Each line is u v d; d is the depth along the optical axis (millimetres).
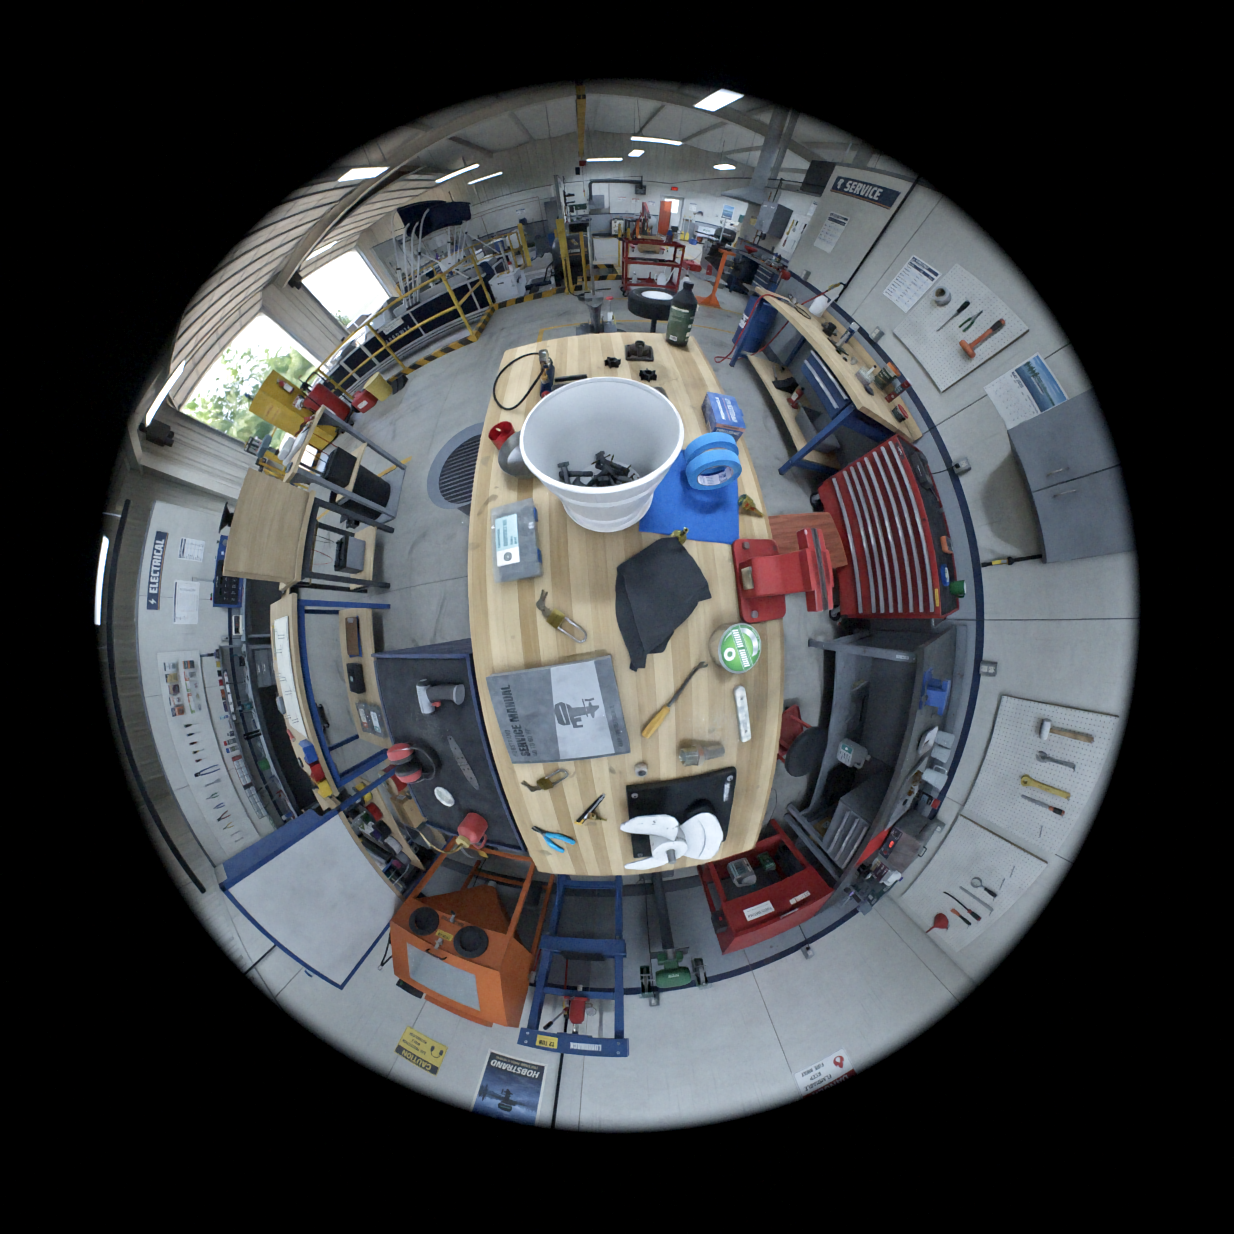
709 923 705
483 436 476
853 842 515
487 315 1427
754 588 398
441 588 1363
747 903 595
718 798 422
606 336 494
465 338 1383
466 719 471
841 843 596
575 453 406
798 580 349
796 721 1164
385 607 1301
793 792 1300
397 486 1386
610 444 412
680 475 468
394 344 1301
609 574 461
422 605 1359
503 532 430
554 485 255
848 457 1126
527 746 416
